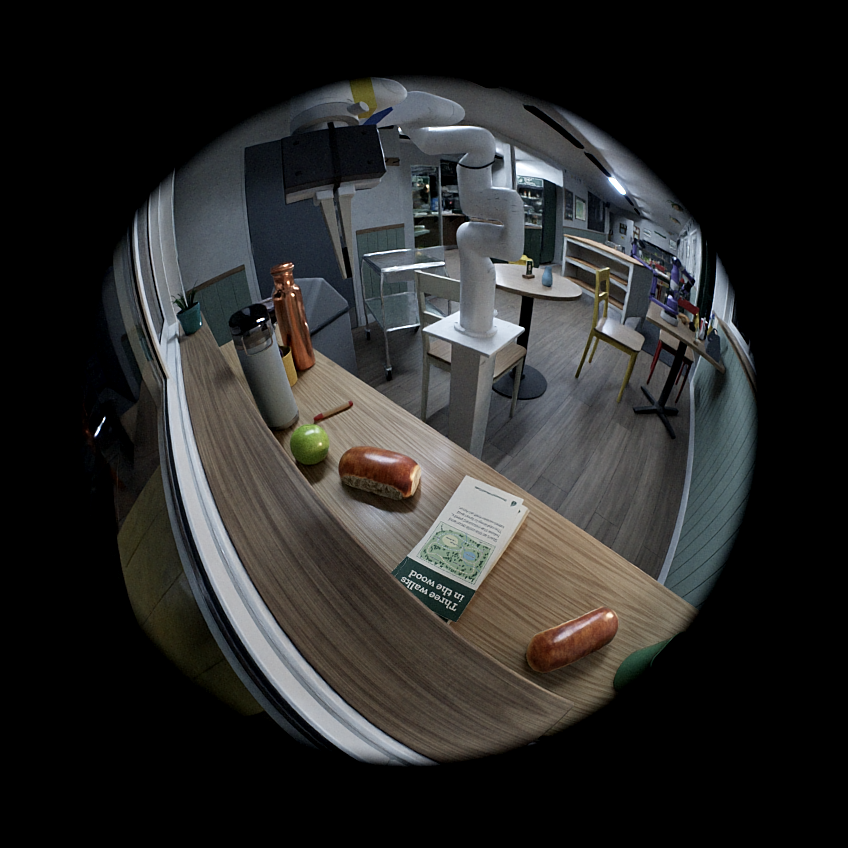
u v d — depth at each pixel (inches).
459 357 34.56
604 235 266.99
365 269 97.42
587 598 12.13
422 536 16.41
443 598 12.71
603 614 9.67
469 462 20.28
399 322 75.69
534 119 55.99
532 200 180.59
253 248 65.98
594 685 7.44
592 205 205.28
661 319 49.92
